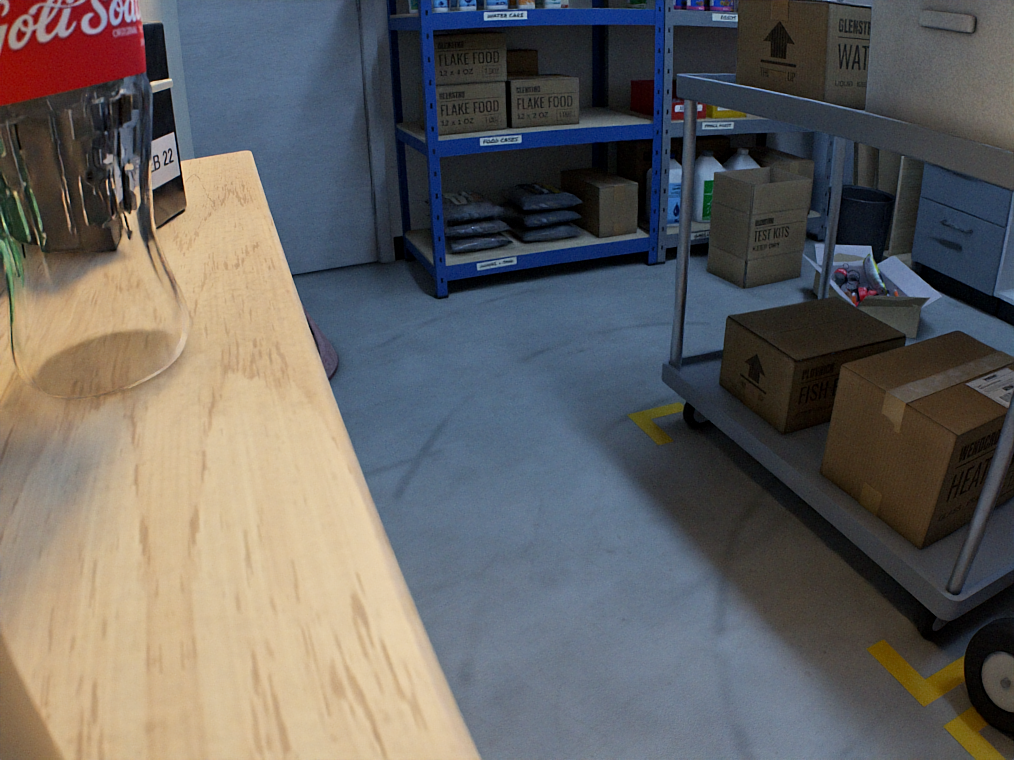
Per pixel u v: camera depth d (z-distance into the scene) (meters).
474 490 1.661
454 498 1.636
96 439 0.160
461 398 2.033
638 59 3.074
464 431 1.883
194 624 0.110
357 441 1.853
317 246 2.942
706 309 2.536
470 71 2.461
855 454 1.313
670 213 2.964
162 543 0.128
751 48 1.363
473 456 1.782
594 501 1.612
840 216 2.681
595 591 1.365
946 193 2.489
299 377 0.185
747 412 1.637
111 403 0.176
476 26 2.305
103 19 0.144
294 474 0.148
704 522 1.530
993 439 1.146
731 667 1.180
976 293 2.518
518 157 3.083
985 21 0.830
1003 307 2.407
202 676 0.101
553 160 3.144
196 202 0.363
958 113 0.921
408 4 2.652
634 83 2.922
